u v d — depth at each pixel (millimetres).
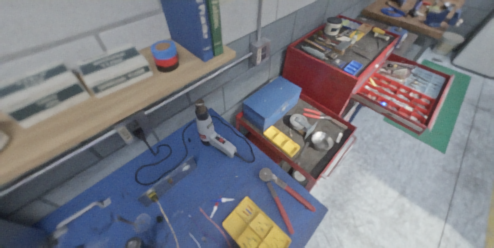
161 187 680
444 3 1967
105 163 734
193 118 964
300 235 634
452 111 2278
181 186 733
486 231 1478
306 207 666
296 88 1156
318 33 1294
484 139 2032
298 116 1128
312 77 1173
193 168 769
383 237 1444
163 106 787
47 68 430
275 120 1130
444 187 1696
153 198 643
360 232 1463
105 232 633
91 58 484
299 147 1011
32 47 432
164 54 487
